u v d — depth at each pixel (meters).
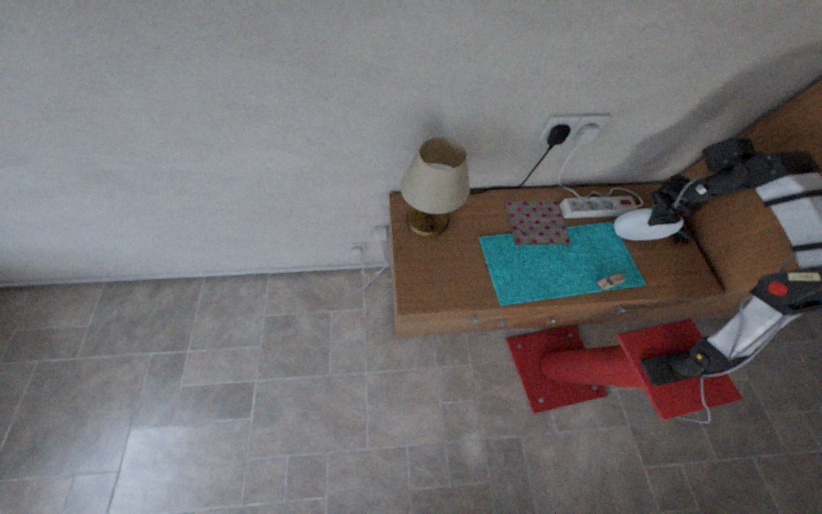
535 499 1.218
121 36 0.482
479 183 0.949
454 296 0.806
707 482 1.262
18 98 0.571
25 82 0.543
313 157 0.783
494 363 1.442
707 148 0.653
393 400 1.359
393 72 0.572
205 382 1.367
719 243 0.857
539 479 1.248
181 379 1.370
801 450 1.323
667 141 0.818
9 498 1.169
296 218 1.083
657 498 1.232
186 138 0.693
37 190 0.835
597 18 0.505
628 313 1.130
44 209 0.924
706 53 0.579
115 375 1.368
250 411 1.322
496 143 0.779
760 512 1.223
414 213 0.896
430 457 1.269
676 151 0.862
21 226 1.008
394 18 0.484
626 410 1.371
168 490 1.194
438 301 0.798
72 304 1.501
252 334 1.466
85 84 0.554
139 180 0.823
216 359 1.411
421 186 0.656
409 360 1.436
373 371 1.410
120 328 1.458
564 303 0.807
